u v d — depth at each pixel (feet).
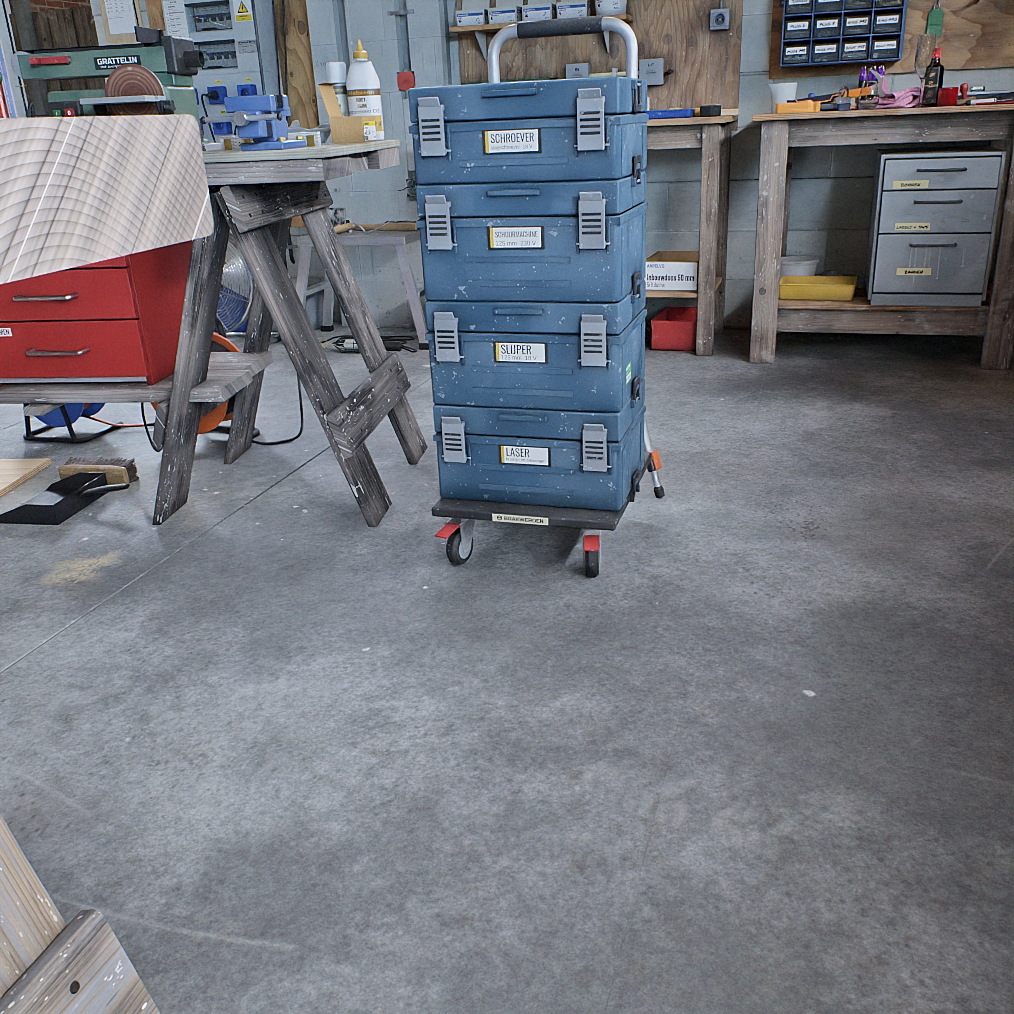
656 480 7.779
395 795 4.523
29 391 7.691
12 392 7.708
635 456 6.851
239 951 3.706
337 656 5.727
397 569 6.801
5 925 2.224
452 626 6.004
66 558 7.232
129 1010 2.389
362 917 3.838
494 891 3.935
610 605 6.168
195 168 1.089
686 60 12.441
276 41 13.774
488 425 6.491
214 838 4.303
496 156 5.804
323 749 4.881
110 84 7.607
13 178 0.831
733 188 12.904
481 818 4.348
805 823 4.226
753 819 4.264
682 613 6.029
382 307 14.724
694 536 7.101
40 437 10.025
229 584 6.696
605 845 4.154
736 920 3.740
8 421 10.814
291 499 8.168
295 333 7.142
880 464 8.326
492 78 6.770
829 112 10.425
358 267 14.595
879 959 3.541
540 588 6.432
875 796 4.369
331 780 4.647
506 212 5.913
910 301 11.013
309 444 9.553
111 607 6.450
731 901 3.831
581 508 6.538
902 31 11.150
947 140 10.389
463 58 13.256
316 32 13.454
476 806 4.426
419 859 4.125
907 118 10.423
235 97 6.344
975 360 11.431
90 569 7.029
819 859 4.022
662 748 4.766
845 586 6.267
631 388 6.505
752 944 3.630
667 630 5.841
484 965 3.594
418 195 6.039
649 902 3.845
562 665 5.523
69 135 0.893
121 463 8.682
